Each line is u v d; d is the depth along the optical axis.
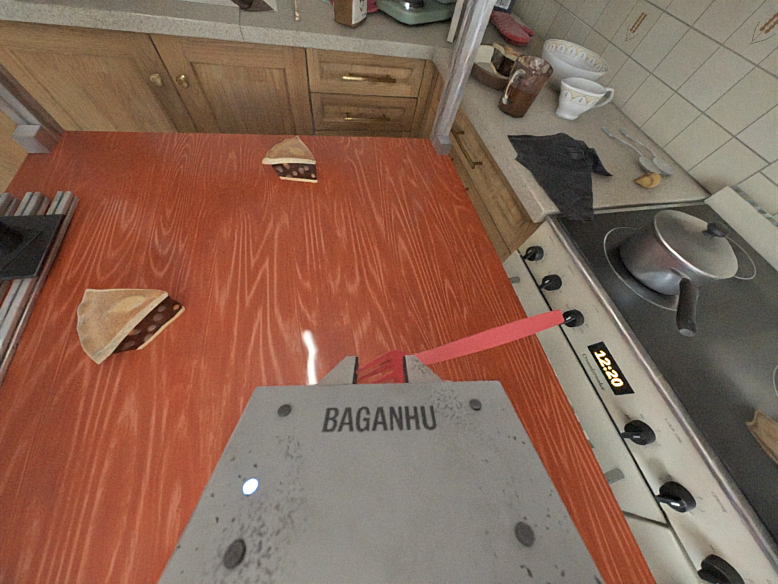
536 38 1.143
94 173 0.521
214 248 0.487
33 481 0.303
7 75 0.463
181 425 0.352
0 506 0.290
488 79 0.793
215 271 0.466
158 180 0.540
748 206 0.641
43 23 0.677
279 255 0.503
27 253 0.400
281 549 0.082
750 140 0.653
